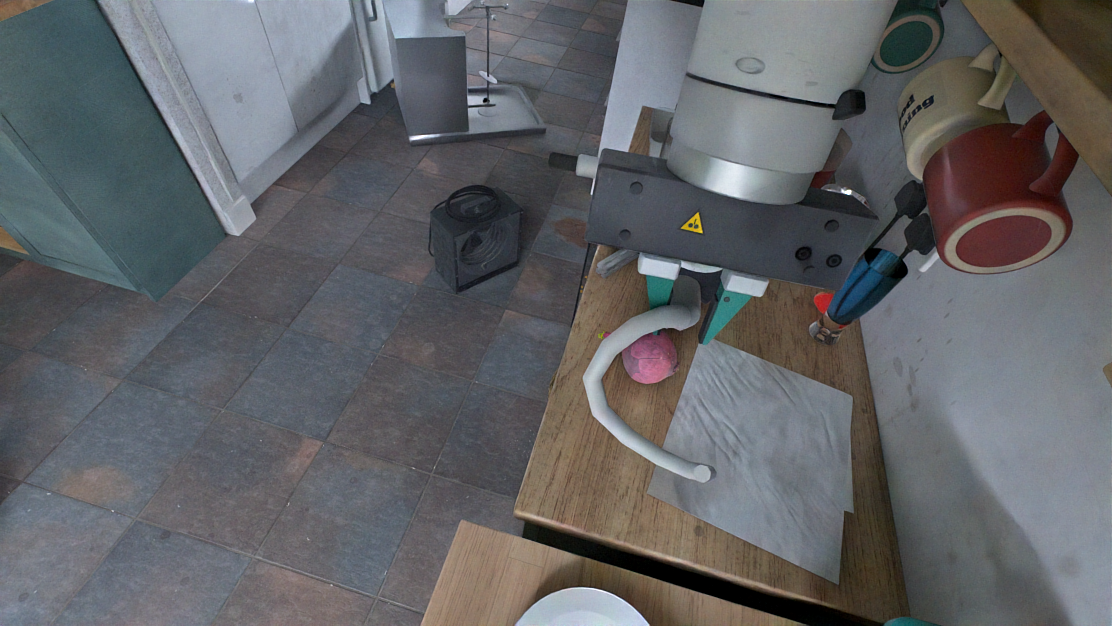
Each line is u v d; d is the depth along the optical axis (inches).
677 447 24.33
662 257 10.81
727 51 7.86
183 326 67.26
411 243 81.65
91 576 48.52
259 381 63.36
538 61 127.73
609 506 22.23
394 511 55.25
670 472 23.48
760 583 20.87
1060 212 13.57
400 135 100.58
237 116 73.63
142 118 60.38
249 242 78.09
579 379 26.25
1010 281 20.48
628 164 9.68
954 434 21.21
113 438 56.99
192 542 51.25
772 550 21.69
